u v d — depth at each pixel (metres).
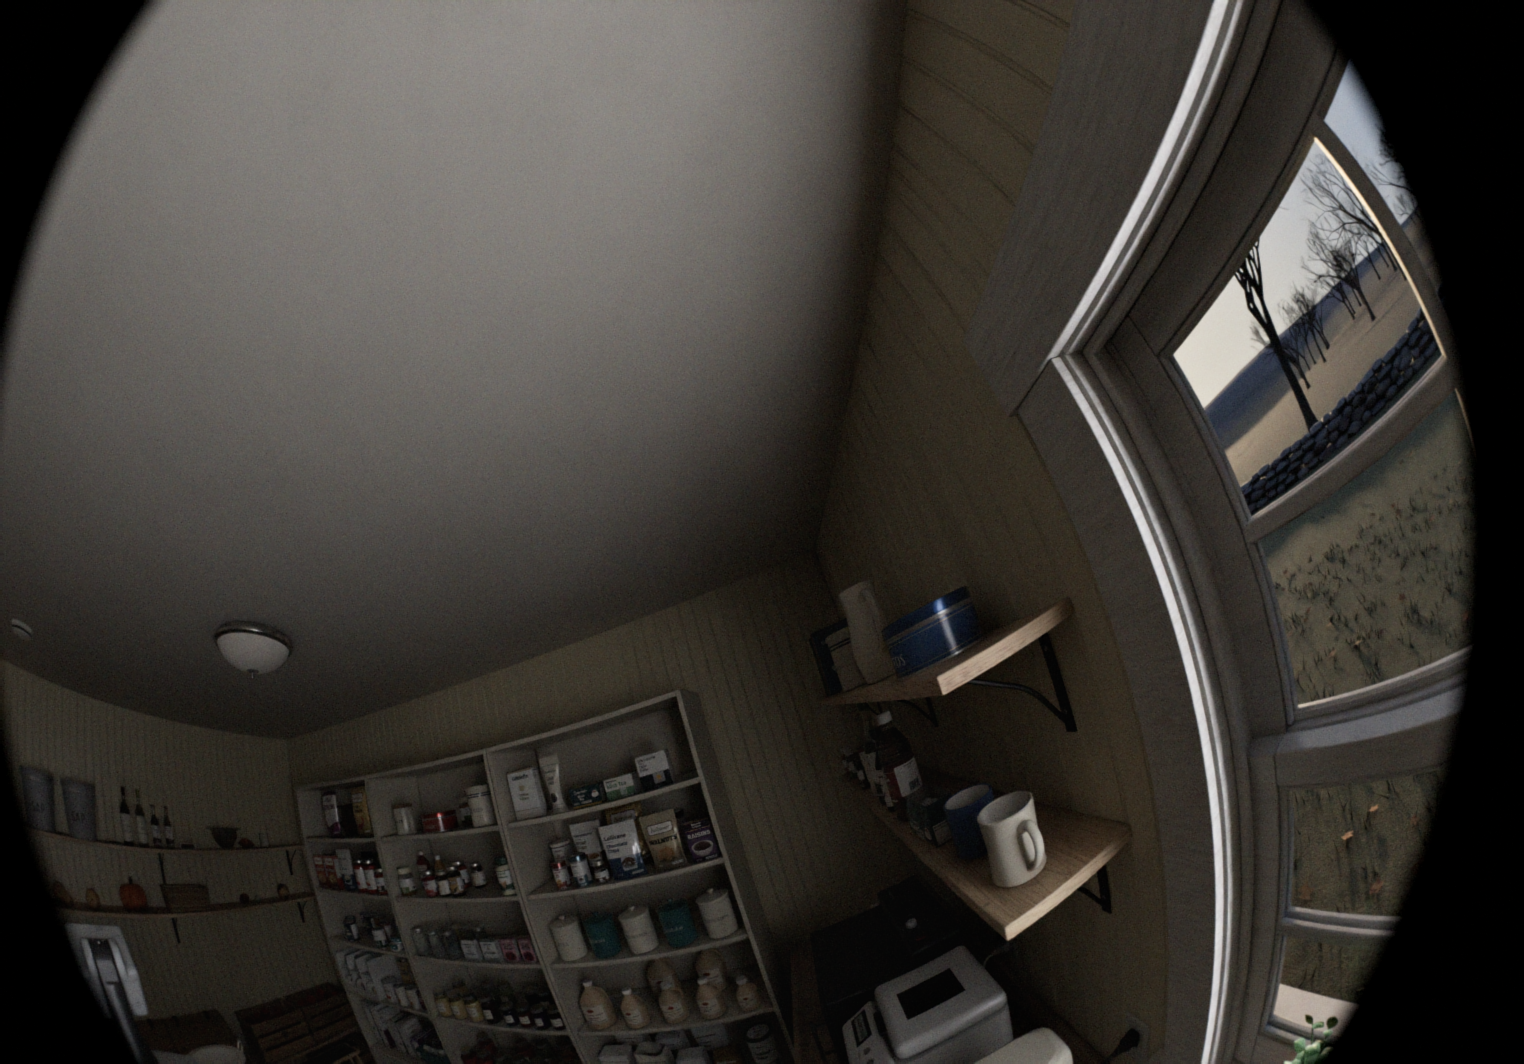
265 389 0.377
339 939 1.192
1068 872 0.338
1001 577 0.589
